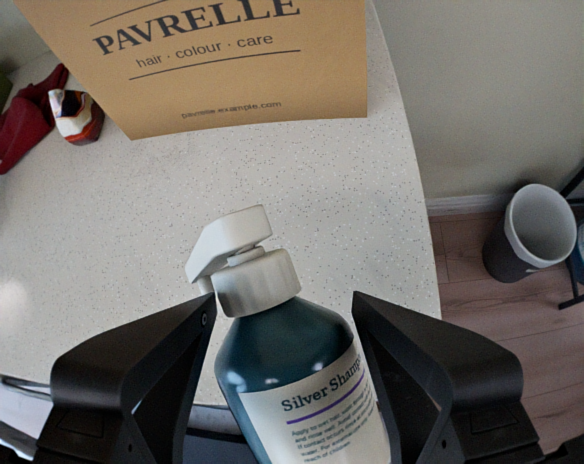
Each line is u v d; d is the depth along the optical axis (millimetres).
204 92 271
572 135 705
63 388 66
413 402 105
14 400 1161
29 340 283
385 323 109
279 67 245
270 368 122
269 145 303
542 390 916
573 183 850
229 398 132
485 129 723
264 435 126
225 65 242
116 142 335
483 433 63
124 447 64
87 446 58
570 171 873
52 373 66
